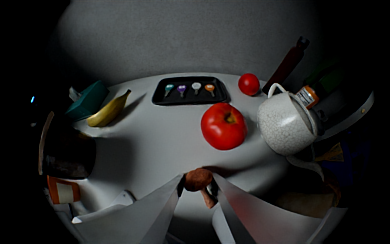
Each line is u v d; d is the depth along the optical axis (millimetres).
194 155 102
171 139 112
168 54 178
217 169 93
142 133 111
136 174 75
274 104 90
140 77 220
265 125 97
